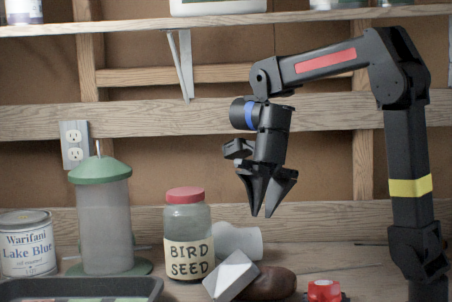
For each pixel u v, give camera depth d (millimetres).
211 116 1446
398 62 1052
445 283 1033
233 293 1151
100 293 1218
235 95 1543
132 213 1504
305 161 1558
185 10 1263
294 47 1508
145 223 1506
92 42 1462
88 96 1485
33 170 1626
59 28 1233
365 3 1244
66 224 1524
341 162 1550
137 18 1529
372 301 1151
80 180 1258
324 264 1338
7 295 1219
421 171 1021
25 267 1306
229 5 1254
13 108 1484
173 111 1451
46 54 1566
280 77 1144
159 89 1557
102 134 1477
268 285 1147
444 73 1488
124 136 1473
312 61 1098
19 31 1241
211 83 1543
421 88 1016
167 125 1459
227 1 1253
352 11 1177
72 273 1330
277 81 1148
